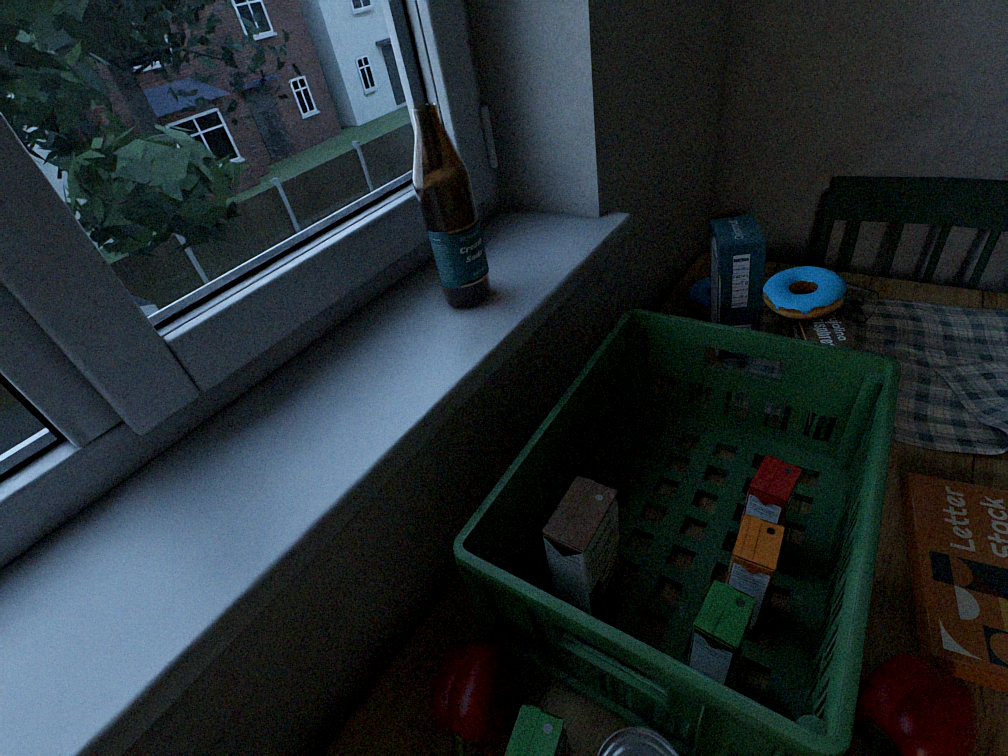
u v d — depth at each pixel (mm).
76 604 375
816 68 921
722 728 366
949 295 846
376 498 504
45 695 326
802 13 887
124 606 367
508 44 654
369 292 645
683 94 864
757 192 1103
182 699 385
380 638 570
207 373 484
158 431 482
